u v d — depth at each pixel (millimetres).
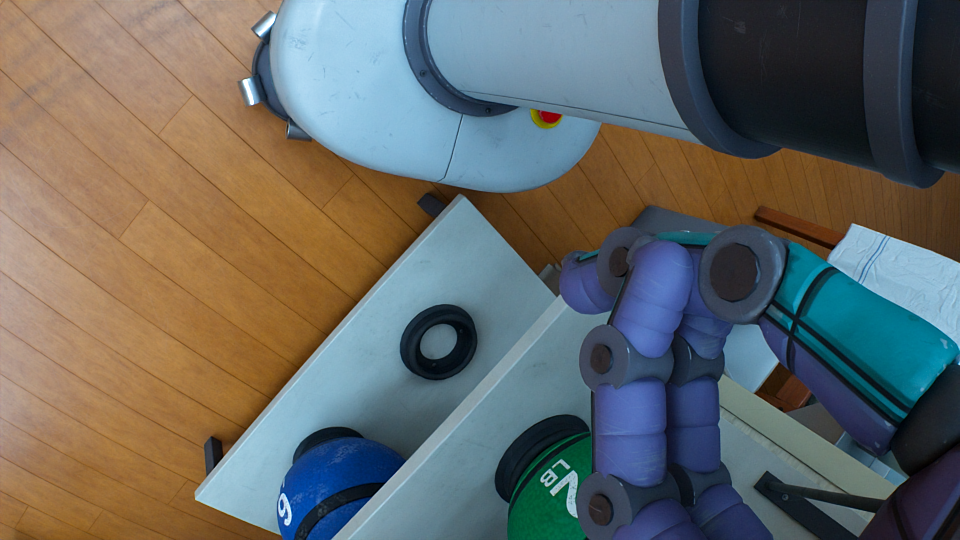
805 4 177
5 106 504
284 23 451
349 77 486
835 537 461
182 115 633
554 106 391
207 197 689
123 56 565
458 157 574
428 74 516
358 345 752
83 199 600
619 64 278
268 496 766
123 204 632
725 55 222
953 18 133
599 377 77
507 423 523
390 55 497
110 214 626
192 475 819
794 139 228
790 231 1230
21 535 678
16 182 543
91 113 569
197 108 640
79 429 691
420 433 868
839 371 52
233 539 905
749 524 71
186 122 639
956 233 2608
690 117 258
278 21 479
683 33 227
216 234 714
